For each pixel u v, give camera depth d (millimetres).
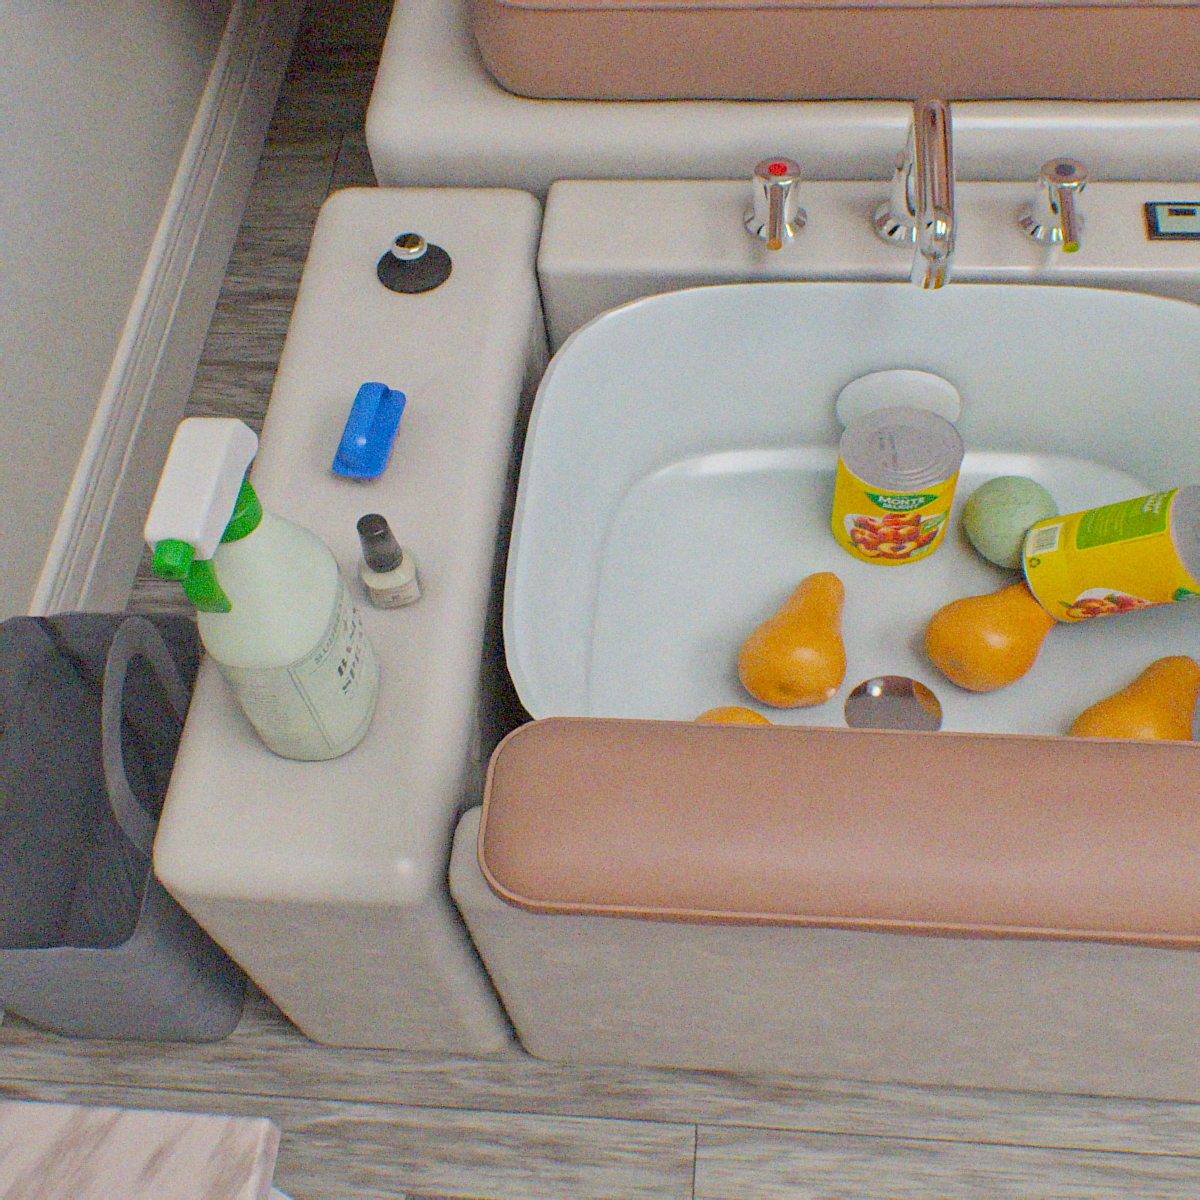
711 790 714
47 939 1206
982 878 687
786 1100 1129
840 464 1054
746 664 1021
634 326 1049
